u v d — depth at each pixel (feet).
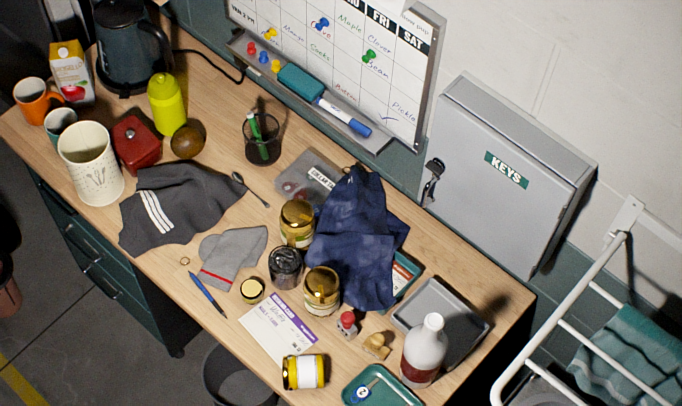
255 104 6.791
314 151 6.589
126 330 8.914
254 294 5.873
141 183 6.383
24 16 7.355
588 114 4.413
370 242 6.090
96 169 5.927
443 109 4.853
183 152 6.333
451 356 5.799
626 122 4.245
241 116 6.733
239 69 6.977
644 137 4.223
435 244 6.228
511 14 4.322
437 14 4.719
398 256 6.095
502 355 7.176
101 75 6.838
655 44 3.759
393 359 5.803
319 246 5.921
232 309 5.954
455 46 4.822
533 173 4.658
